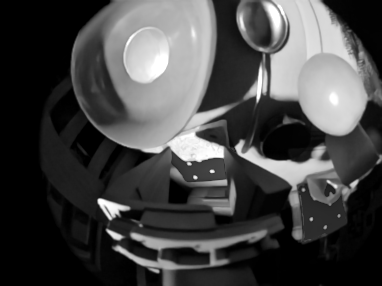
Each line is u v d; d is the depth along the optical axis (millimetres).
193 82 68
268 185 54
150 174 62
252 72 85
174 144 149
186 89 79
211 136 131
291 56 63
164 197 83
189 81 75
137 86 93
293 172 205
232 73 89
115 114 91
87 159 705
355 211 692
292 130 102
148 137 92
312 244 1332
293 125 97
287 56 64
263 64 67
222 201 245
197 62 62
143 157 1556
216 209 247
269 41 57
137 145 90
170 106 94
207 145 140
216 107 120
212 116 129
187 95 74
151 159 76
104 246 472
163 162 87
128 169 185
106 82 71
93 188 105
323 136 120
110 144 161
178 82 83
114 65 64
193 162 207
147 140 90
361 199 623
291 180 234
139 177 53
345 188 198
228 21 50
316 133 119
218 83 98
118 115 94
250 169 71
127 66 74
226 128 132
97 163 129
